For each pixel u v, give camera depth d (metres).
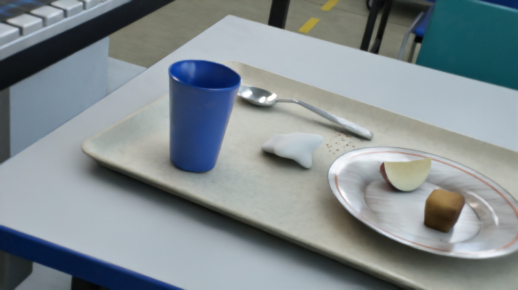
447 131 0.849
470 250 0.623
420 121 0.859
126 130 0.725
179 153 0.685
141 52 2.961
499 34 1.162
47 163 0.667
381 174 0.719
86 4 0.852
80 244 0.568
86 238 0.576
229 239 0.609
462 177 0.748
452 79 1.079
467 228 0.679
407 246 0.645
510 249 0.633
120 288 0.559
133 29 3.190
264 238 0.619
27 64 0.785
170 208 0.635
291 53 1.061
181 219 0.623
